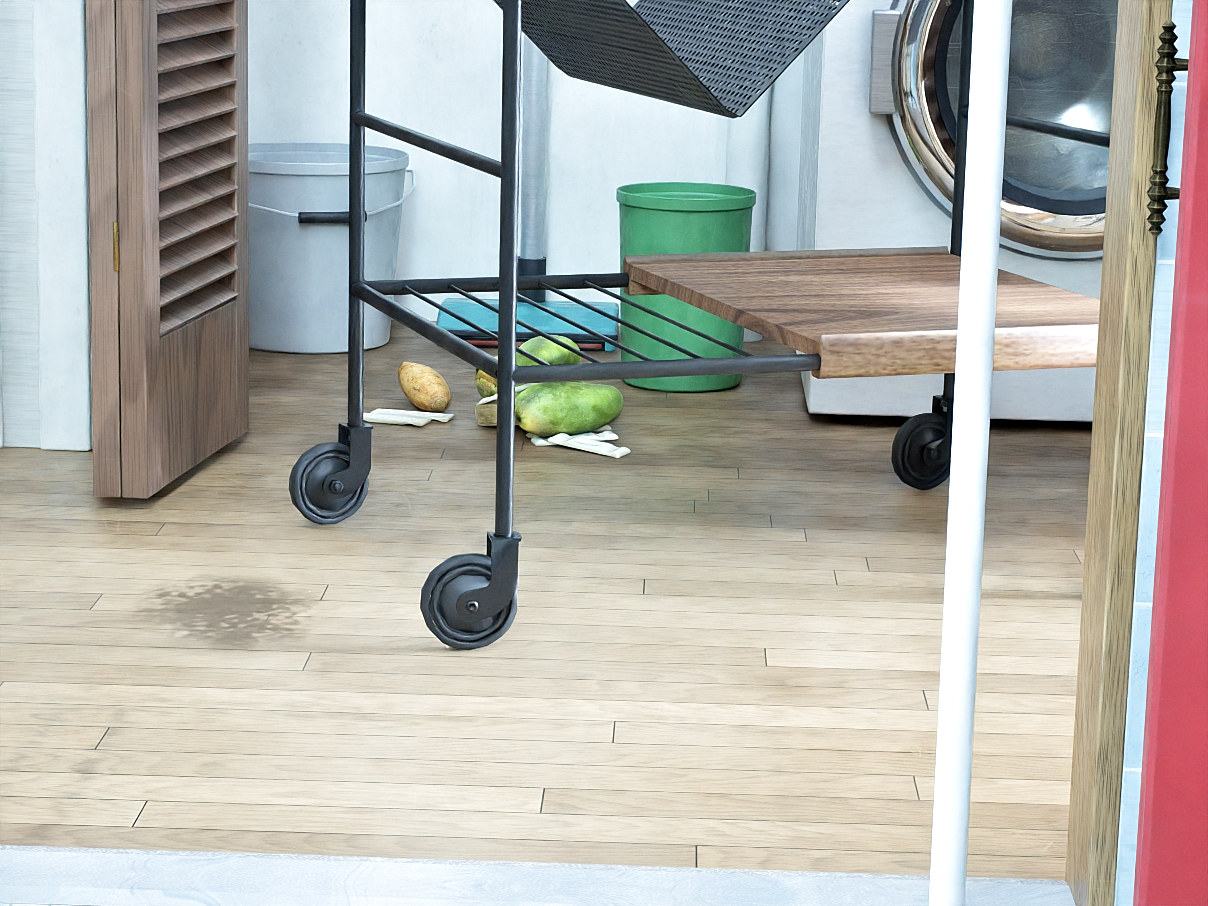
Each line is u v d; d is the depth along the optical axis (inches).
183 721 89.75
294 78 162.14
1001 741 89.76
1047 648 100.33
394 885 75.71
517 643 99.32
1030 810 83.40
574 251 163.73
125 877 75.83
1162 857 25.09
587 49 107.10
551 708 92.01
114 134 113.89
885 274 116.41
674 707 92.43
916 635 101.56
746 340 160.38
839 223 135.31
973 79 15.89
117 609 102.39
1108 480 71.95
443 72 161.83
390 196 153.31
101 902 74.40
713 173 162.57
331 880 75.96
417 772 85.42
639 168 162.64
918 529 117.32
